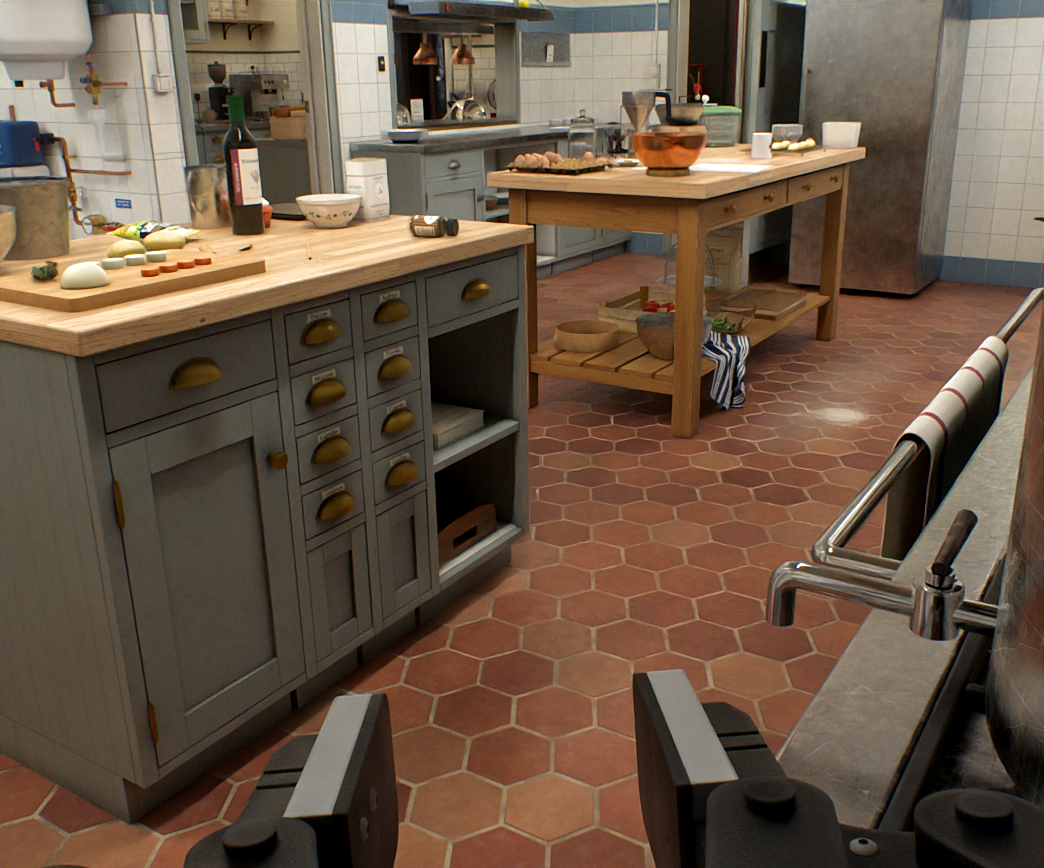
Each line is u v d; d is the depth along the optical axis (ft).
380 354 6.756
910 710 2.021
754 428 12.265
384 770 0.439
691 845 0.352
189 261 5.906
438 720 6.796
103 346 4.905
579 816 5.901
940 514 2.907
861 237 18.968
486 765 6.347
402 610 7.424
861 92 18.260
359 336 6.553
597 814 5.922
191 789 6.167
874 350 15.613
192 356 5.462
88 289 5.357
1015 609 1.652
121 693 5.521
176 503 5.564
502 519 8.831
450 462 7.663
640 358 12.603
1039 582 1.559
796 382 14.063
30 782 6.246
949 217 20.311
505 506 8.771
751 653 7.538
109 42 14.478
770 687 7.112
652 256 23.776
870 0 17.761
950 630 1.912
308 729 6.720
